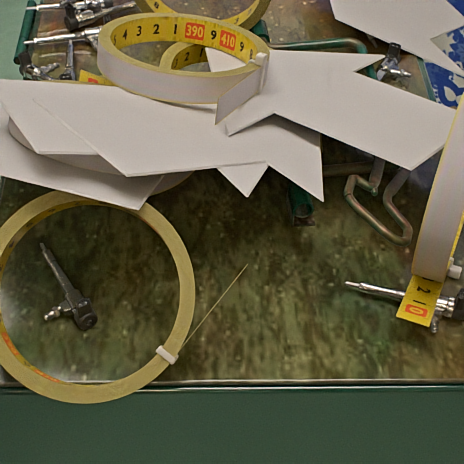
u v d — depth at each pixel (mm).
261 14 473
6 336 329
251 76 390
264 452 369
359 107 403
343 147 433
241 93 386
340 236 390
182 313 324
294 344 348
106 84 419
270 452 369
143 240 385
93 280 368
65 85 376
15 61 476
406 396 341
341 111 398
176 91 381
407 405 345
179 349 322
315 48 473
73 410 342
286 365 340
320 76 430
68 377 334
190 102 384
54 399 336
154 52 486
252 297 364
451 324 357
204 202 403
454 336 352
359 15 485
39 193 405
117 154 323
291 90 412
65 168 337
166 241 327
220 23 440
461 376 339
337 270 376
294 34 502
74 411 342
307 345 347
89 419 347
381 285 370
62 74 447
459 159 318
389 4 517
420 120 398
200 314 357
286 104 399
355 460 376
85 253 379
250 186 331
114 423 349
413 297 353
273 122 400
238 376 336
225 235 389
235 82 387
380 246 386
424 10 540
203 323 354
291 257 380
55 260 369
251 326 353
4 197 402
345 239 389
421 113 404
